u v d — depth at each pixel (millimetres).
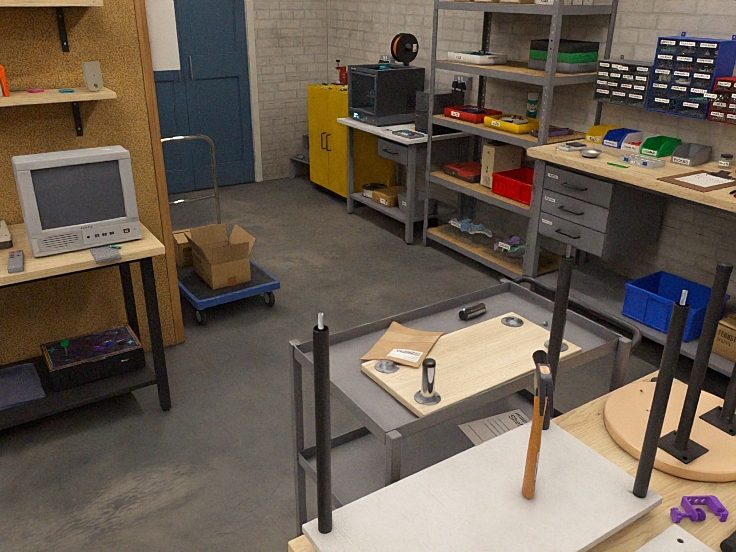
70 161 2248
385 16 5113
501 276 4088
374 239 4667
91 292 2945
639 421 1454
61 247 2330
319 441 1046
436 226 4937
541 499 1206
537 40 3658
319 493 1091
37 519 2192
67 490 2319
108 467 2432
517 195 3783
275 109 5874
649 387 1579
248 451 2523
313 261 4280
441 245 4572
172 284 3147
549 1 3401
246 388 2918
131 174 2376
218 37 5395
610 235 3188
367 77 4850
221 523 2184
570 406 2818
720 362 2841
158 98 5299
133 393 2874
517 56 4063
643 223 3308
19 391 2574
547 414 1379
